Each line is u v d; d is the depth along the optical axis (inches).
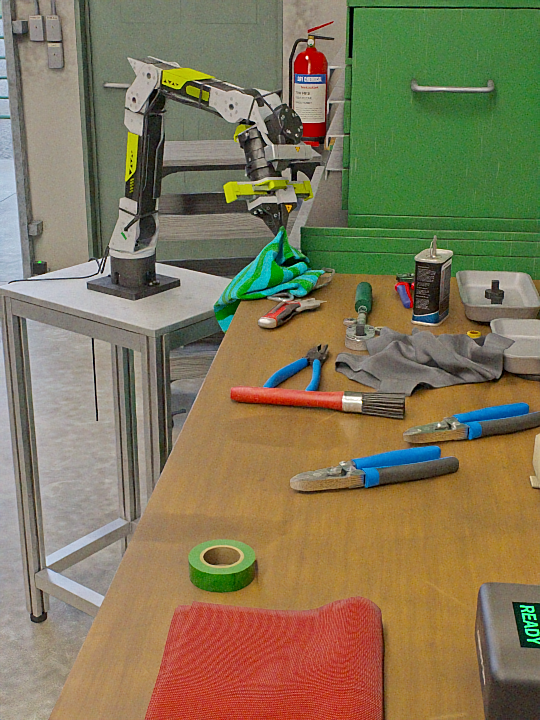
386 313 68.05
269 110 73.59
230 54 184.39
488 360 56.95
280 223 74.16
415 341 57.08
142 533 41.22
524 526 41.83
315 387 54.47
